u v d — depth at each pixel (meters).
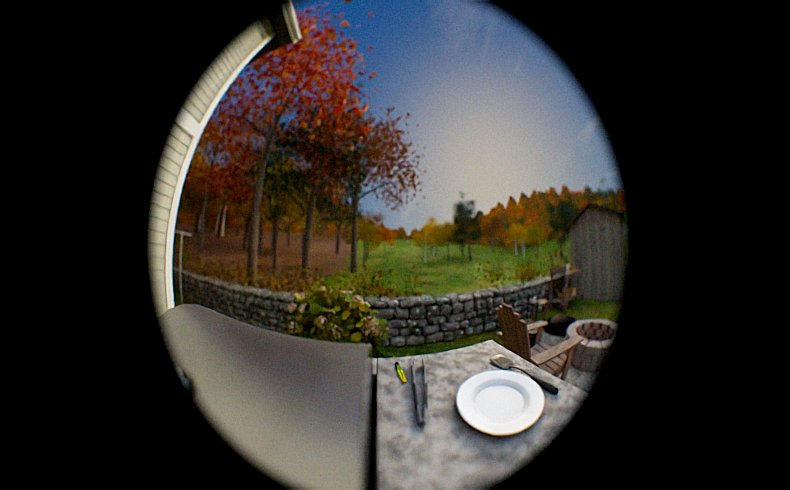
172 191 0.495
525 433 0.116
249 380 0.141
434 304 2.588
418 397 0.360
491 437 0.157
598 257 1.655
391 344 2.381
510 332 1.036
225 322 0.268
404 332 2.421
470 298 2.573
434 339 2.427
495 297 2.617
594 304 1.485
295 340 0.311
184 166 0.596
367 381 0.251
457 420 0.245
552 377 0.226
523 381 0.272
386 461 0.154
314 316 1.687
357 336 1.746
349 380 0.202
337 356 0.265
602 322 0.617
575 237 2.576
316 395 0.162
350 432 0.120
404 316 2.460
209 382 0.089
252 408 0.102
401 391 0.394
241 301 2.259
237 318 2.206
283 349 0.246
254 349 0.214
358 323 1.792
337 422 0.130
